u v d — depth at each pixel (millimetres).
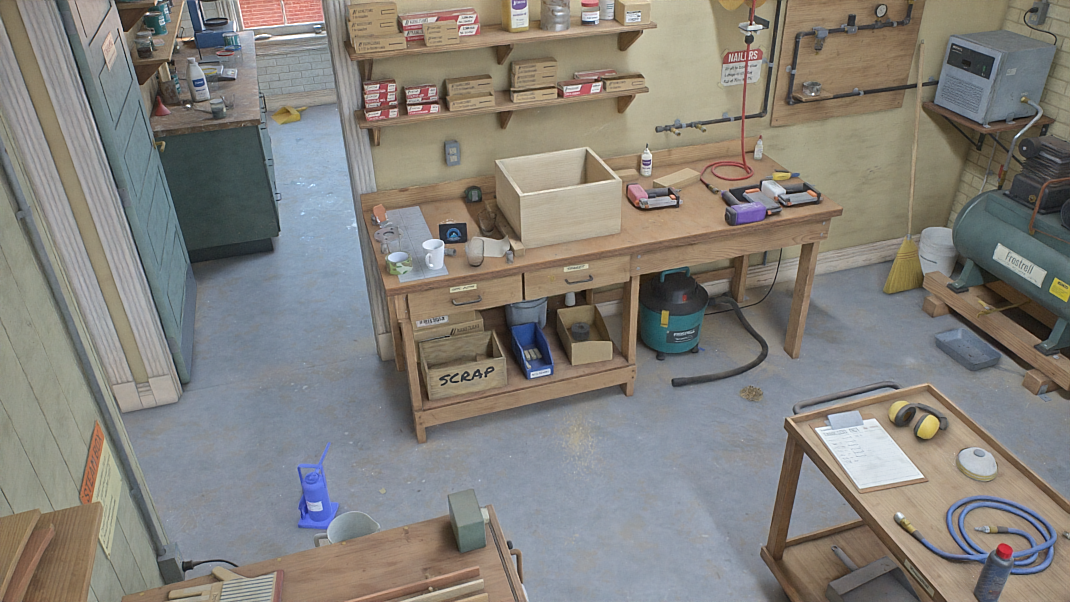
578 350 3807
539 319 4056
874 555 2952
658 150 4117
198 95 5085
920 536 2221
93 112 3357
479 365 3621
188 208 5000
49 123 3230
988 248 4124
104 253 3560
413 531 1806
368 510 3390
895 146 4627
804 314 4064
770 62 4015
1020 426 3742
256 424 3865
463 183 3864
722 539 3222
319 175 6338
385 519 3347
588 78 3720
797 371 4123
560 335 4009
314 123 7325
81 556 1123
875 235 4935
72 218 3427
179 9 5534
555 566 3128
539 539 3241
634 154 4079
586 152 3734
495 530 1804
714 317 4552
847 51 4180
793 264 4825
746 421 3810
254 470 3604
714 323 4501
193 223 5057
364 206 3769
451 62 3600
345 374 4180
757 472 3529
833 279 4869
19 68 3096
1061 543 2213
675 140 4159
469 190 3806
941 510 2321
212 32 5790
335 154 6694
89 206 3423
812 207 3726
